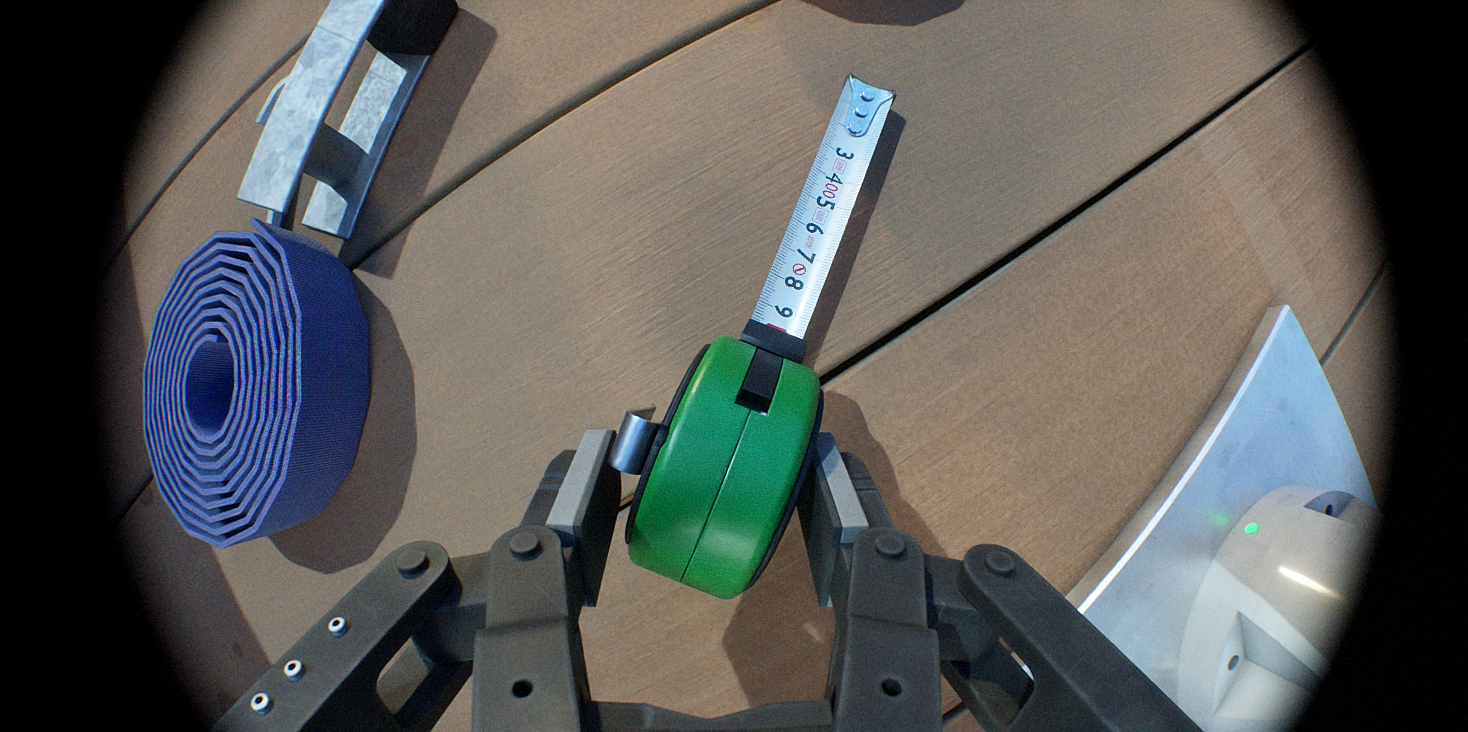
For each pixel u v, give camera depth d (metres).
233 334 0.134
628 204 0.171
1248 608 0.126
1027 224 0.171
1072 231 0.171
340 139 0.156
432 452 0.167
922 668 0.054
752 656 0.164
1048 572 0.165
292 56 0.179
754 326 0.129
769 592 0.165
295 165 0.133
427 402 0.168
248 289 0.133
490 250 0.170
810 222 0.162
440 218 0.171
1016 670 0.076
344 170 0.163
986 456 0.167
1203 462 0.153
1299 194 0.173
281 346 0.132
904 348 0.169
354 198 0.168
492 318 0.169
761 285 0.170
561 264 0.170
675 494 0.095
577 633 0.083
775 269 0.160
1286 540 0.126
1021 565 0.076
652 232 0.171
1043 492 0.166
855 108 0.163
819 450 0.111
